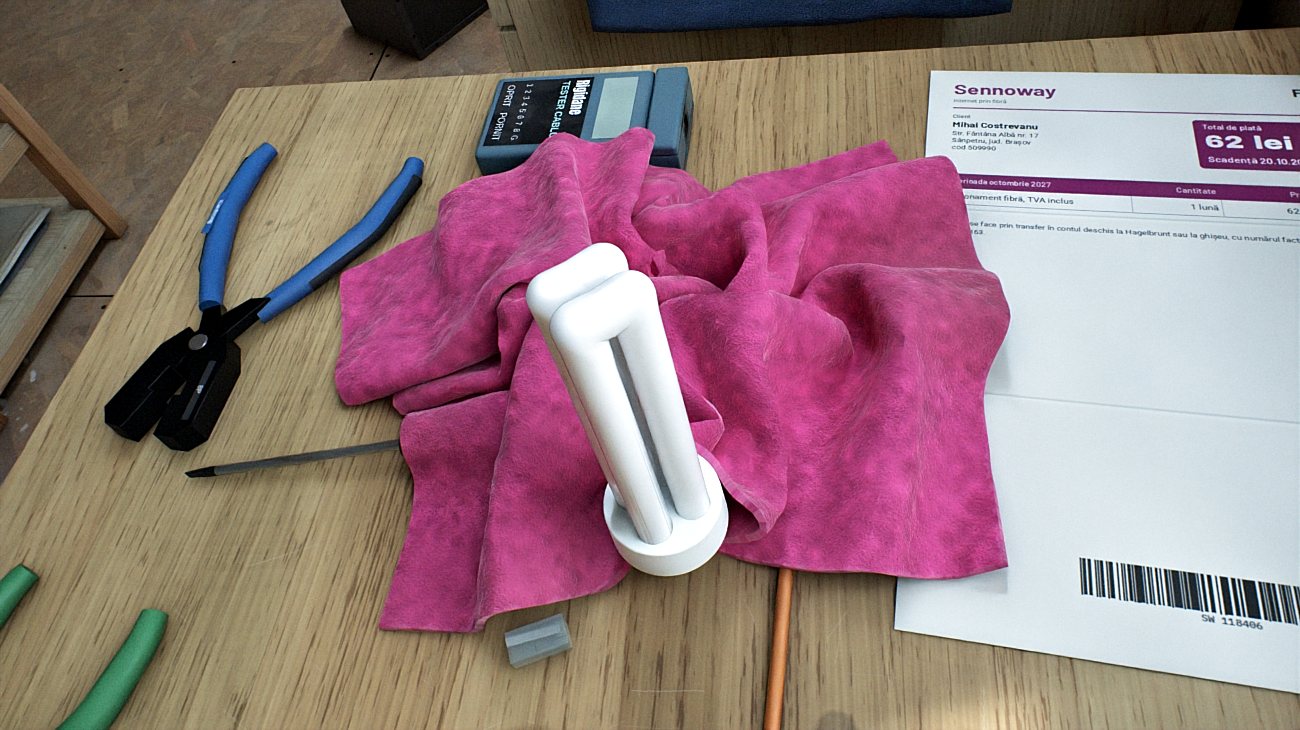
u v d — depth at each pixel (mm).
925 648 313
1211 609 306
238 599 364
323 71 1899
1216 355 363
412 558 360
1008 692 301
